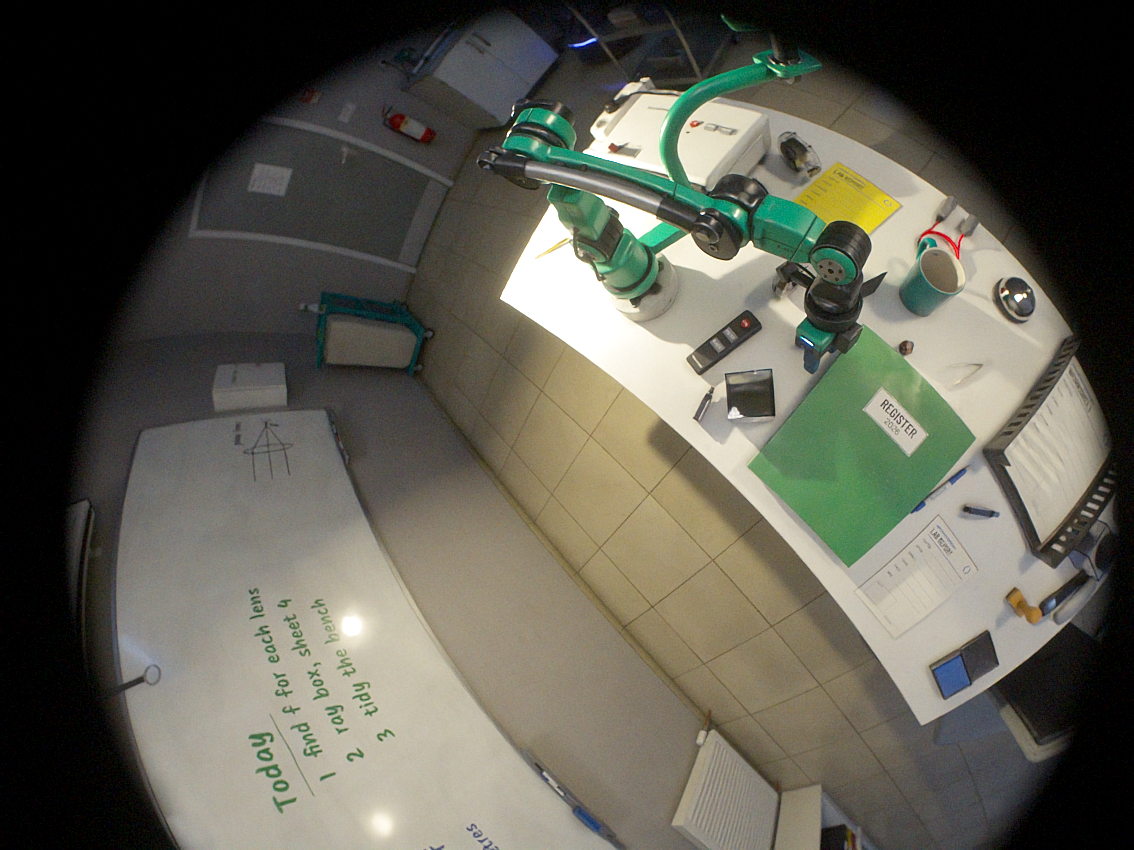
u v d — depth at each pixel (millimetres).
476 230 1533
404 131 852
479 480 1859
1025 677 210
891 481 323
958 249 144
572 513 1690
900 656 371
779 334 385
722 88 99
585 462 1551
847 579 418
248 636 578
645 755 1154
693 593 1389
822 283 156
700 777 1096
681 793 1076
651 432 1306
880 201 192
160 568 415
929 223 158
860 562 399
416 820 561
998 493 225
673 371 507
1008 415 186
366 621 898
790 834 987
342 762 557
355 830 443
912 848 713
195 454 680
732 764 1236
